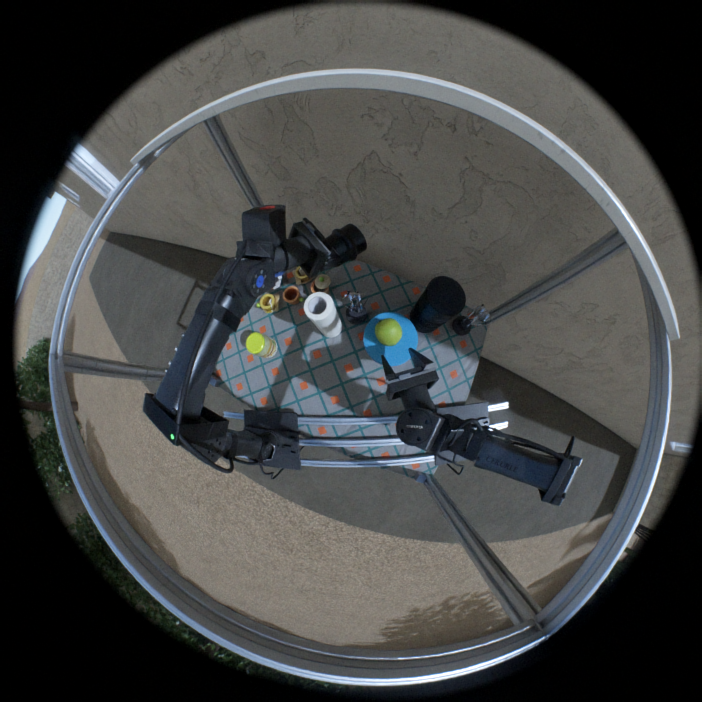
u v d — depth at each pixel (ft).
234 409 4.359
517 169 0.713
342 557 3.734
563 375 2.941
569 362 2.407
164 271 5.087
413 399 1.243
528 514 3.621
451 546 3.700
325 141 1.092
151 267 5.181
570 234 0.839
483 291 2.249
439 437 1.061
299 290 2.224
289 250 1.085
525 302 1.424
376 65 0.333
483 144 0.687
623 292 0.703
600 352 1.585
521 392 4.314
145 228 4.210
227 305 0.763
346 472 4.125
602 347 1.483
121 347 4.683
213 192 2.014
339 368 2.088
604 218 0.456
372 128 0.888
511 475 0.773
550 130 0.278
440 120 0.655
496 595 0.257
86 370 0.431
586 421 4.018
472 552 0.665
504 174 0.816
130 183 0.336
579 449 3.862
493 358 4.200
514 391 4.326
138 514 3.379
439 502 1.362
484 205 1.172
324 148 1.170
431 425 0.940
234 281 0.813
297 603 3.107
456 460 1.832
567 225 0.798
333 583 3.476
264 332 2.157
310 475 4.114
